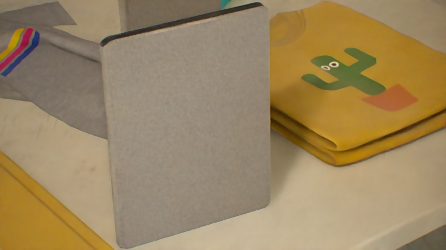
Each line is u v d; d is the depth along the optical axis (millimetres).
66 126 1518
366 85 1533
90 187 1393
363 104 1483
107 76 1179
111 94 1189
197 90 1232
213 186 1297
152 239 1292
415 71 1553
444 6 1836
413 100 1494
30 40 1723
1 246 1287
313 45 1620
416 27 1744
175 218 1293
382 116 1449
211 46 1216
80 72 1643
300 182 1390
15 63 1672
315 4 1749
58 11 1821
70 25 1782
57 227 1315
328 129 1416
